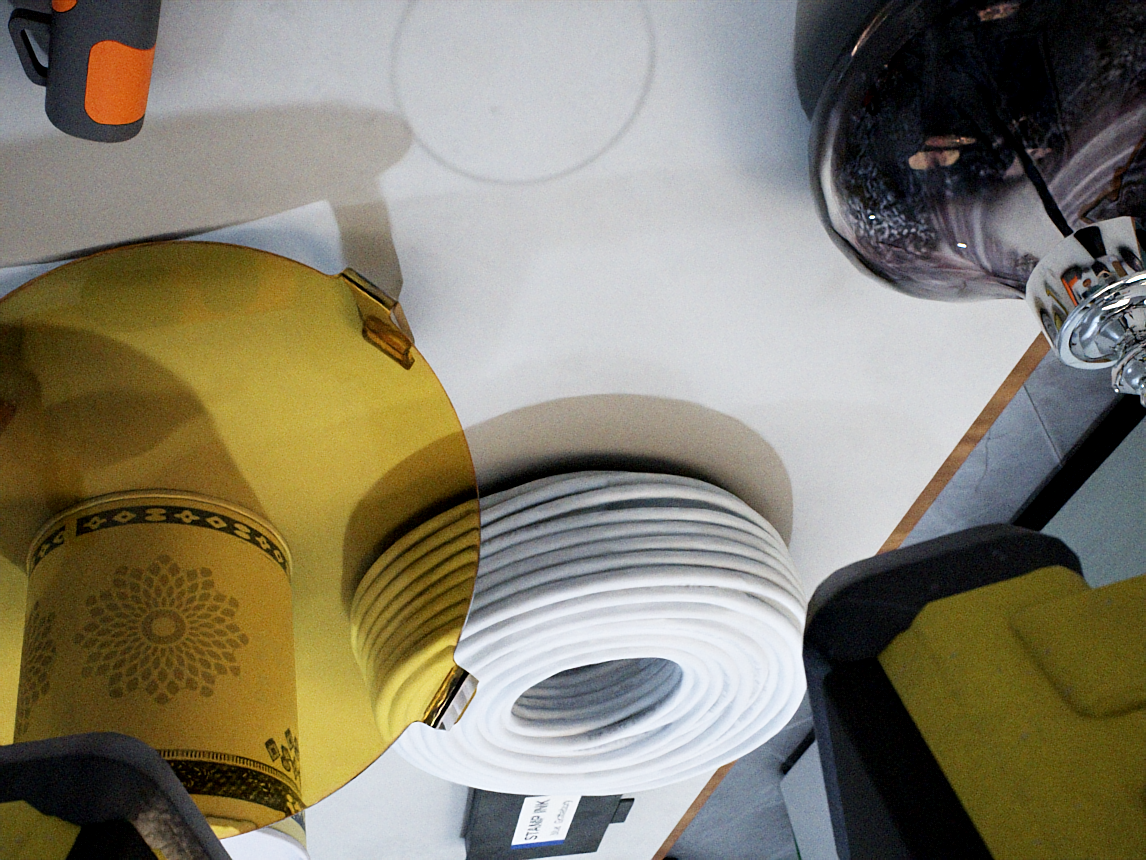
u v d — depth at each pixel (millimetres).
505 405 366
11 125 263
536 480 392
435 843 664
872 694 53
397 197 295
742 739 470
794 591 408
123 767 61
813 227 327
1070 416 1983
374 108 274
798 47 279
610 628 381
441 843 666
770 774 3112
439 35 262
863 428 407
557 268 323
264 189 287
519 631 379
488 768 456
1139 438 1863
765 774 3106
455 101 276
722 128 294
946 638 52
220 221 293
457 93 274
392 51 263
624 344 353
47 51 251
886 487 440
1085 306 233
